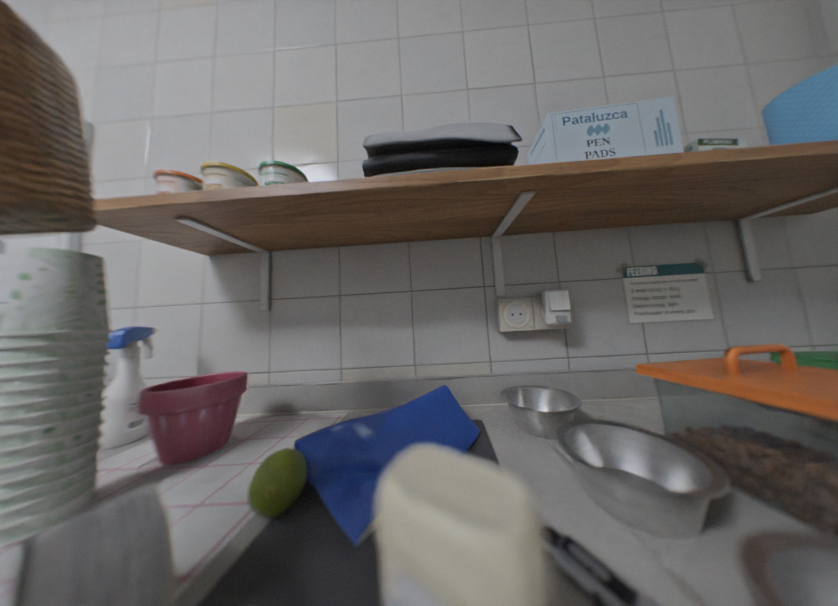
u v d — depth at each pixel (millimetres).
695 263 558
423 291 582
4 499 231
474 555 69
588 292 564
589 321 557
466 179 345
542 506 241
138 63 692
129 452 400
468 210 438
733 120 595
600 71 625
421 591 80
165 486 305
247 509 258
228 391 391
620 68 624
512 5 658
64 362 264
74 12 722
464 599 68
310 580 179
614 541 200
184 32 697
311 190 353
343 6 682
